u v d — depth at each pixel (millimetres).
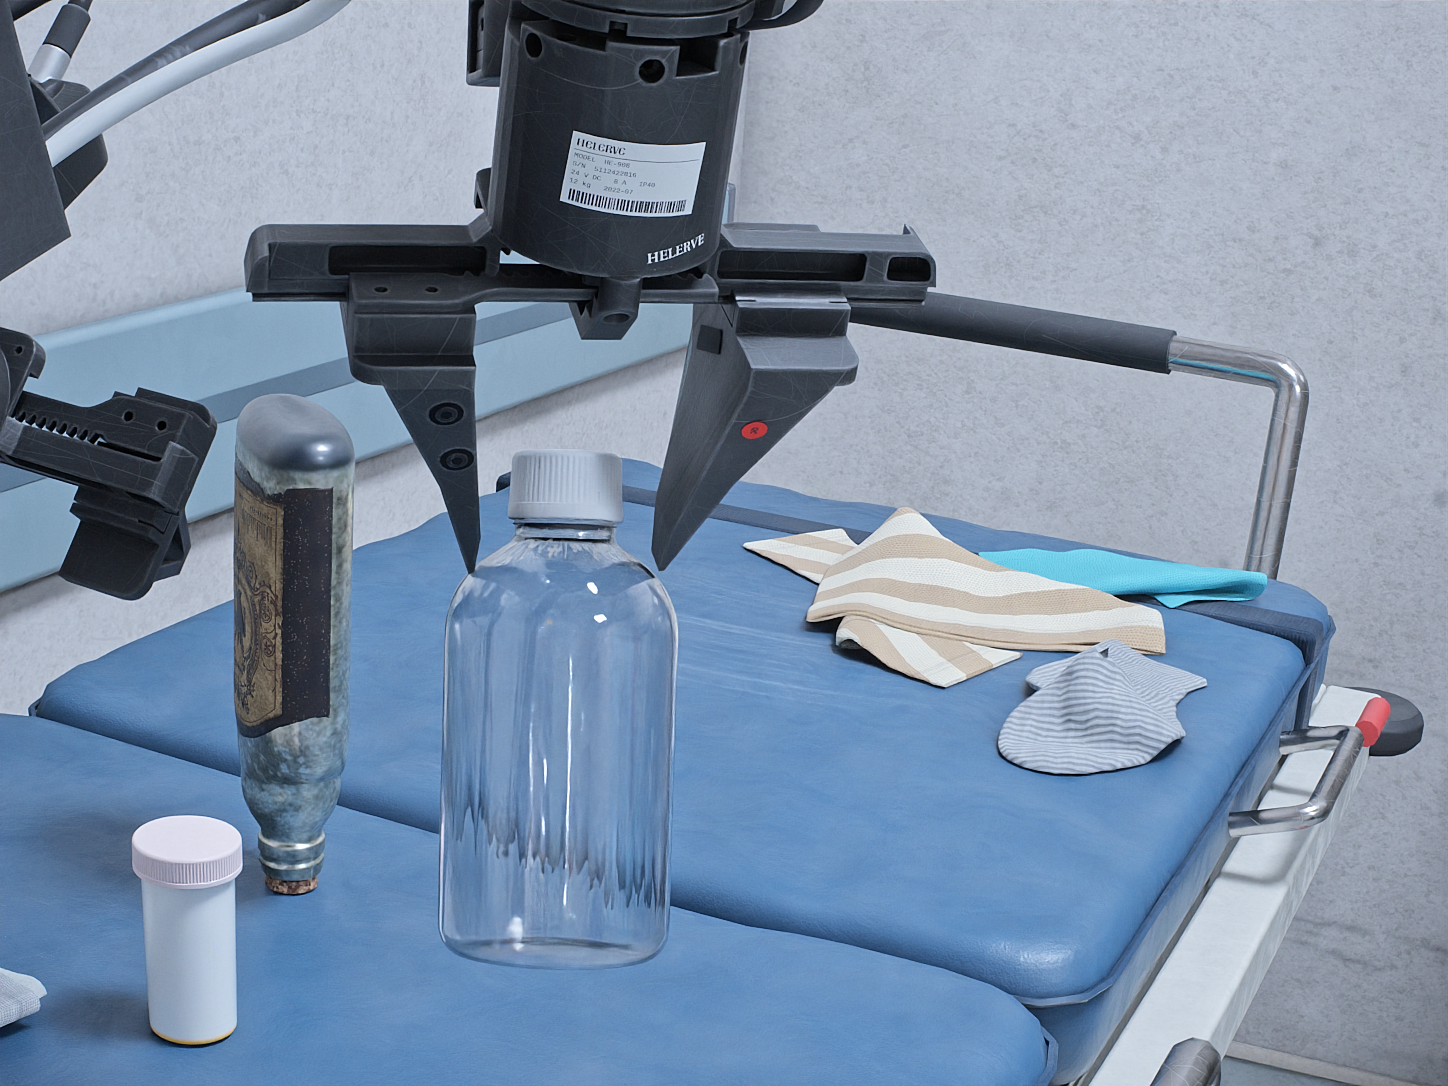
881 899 920
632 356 1987
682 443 573
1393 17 1873
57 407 619
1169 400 2052
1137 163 2010
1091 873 956
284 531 801
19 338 617
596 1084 755
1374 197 1922
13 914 836
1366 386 1967
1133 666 1214
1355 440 1984
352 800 1001
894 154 2110
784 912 920
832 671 1188
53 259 1279
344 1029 777
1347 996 2113
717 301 532
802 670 1186
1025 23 2022
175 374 1380
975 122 2067
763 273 548
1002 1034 812
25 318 1267
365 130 1563
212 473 1438
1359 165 1921
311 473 795
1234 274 1996
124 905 854
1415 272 1922
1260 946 1083
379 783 1003
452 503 548
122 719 1060
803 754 1069
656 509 589
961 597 1298
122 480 598
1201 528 2068
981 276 2102
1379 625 2015
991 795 1035
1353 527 2004
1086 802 1038
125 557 613
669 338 2052
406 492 1715
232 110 1413
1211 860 1096
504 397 1786
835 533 1431
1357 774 1388
